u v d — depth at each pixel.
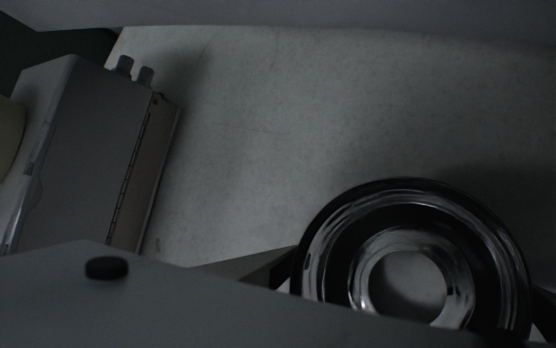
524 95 0.123
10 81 0.517
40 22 0.115
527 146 0.118
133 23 0.083
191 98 0.221
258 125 0.185
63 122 0.154
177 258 0.186
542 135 0.116
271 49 0.198
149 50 0.267
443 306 0.117
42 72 0.170
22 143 0.154
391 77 0.154
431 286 0.121
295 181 0.163
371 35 0.167
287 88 0.183
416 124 0.142
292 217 0.158
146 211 0.203
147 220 0.205
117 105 0.180
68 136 0.157
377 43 0.163
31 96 0.167
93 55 0.630
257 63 0.200
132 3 0.071
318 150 0.162
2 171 0.151
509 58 0.130
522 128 0.120
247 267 0.093
